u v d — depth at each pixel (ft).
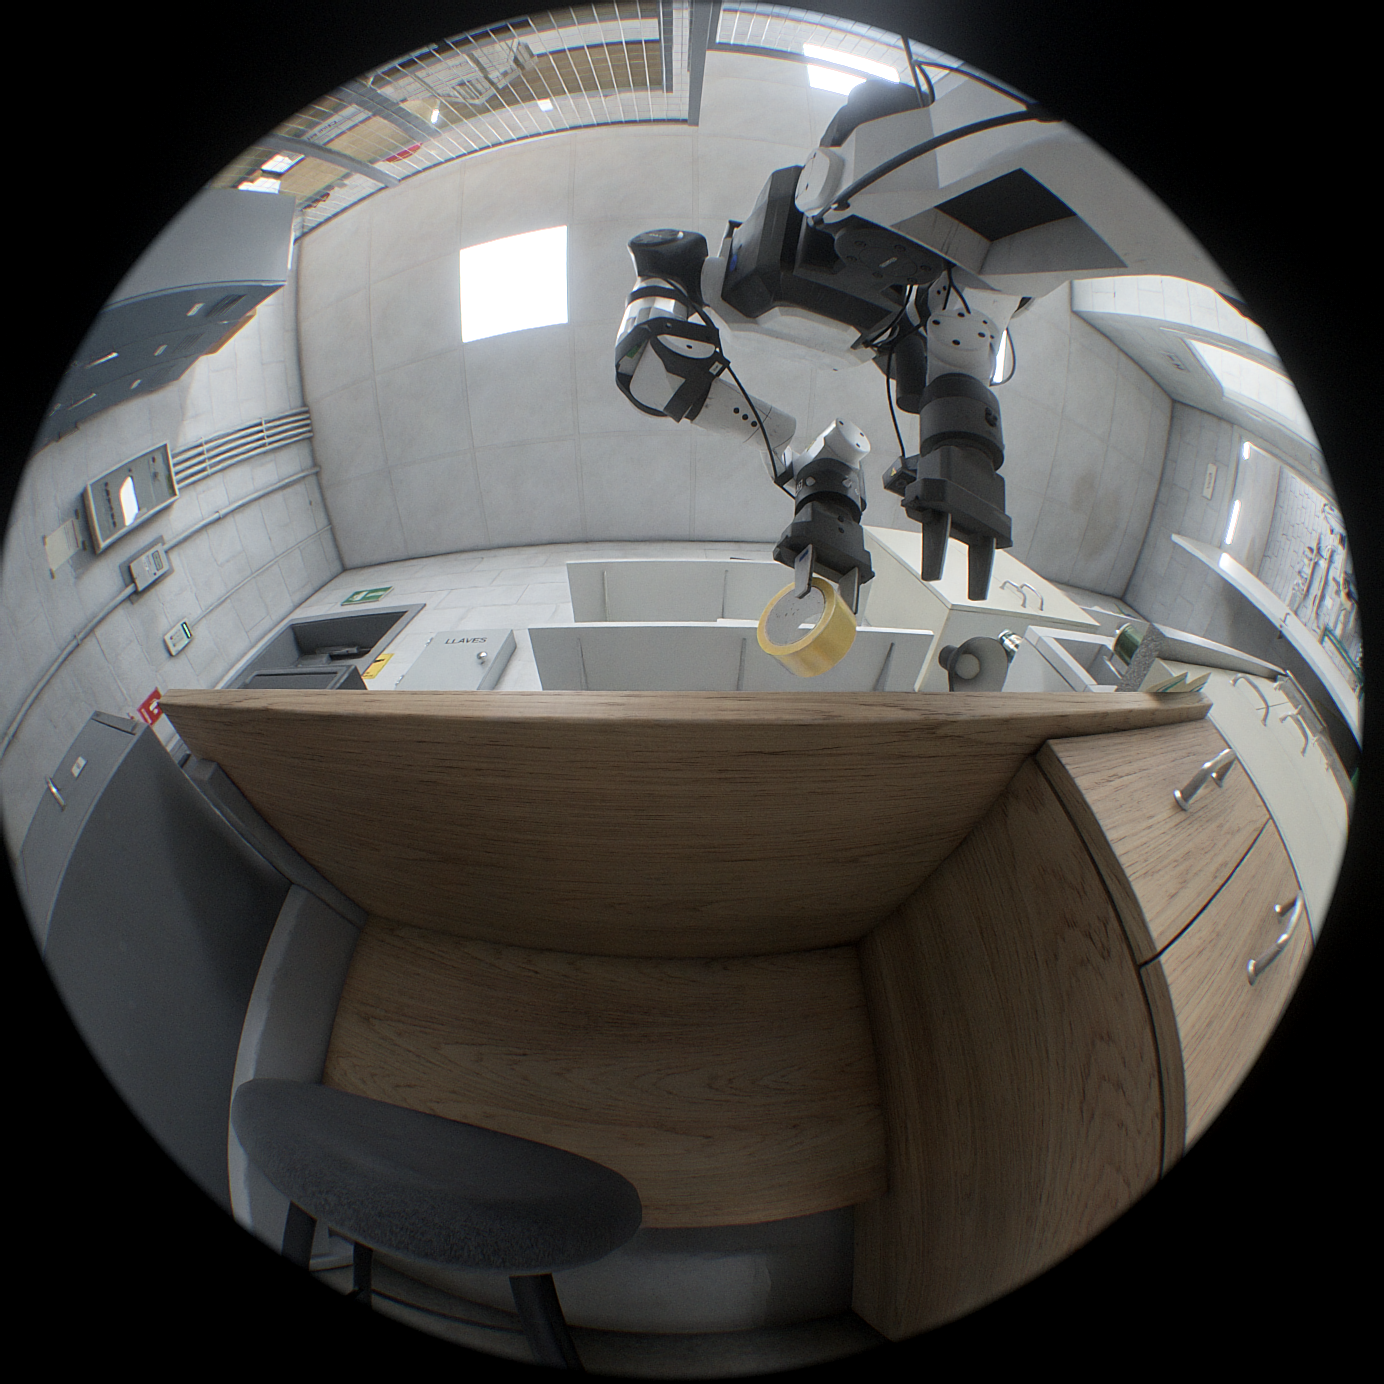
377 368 4.681
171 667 2.948
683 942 1.401
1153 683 1.144
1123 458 4.810
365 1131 0.374
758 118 1.879
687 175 2.930
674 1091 1.095
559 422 5.804
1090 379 3.955
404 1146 0.393
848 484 1.447
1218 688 0.928
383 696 0.695
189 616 3.257
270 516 4.746
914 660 3.132
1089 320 2.951
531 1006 1.347
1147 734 0.661
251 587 4.596
